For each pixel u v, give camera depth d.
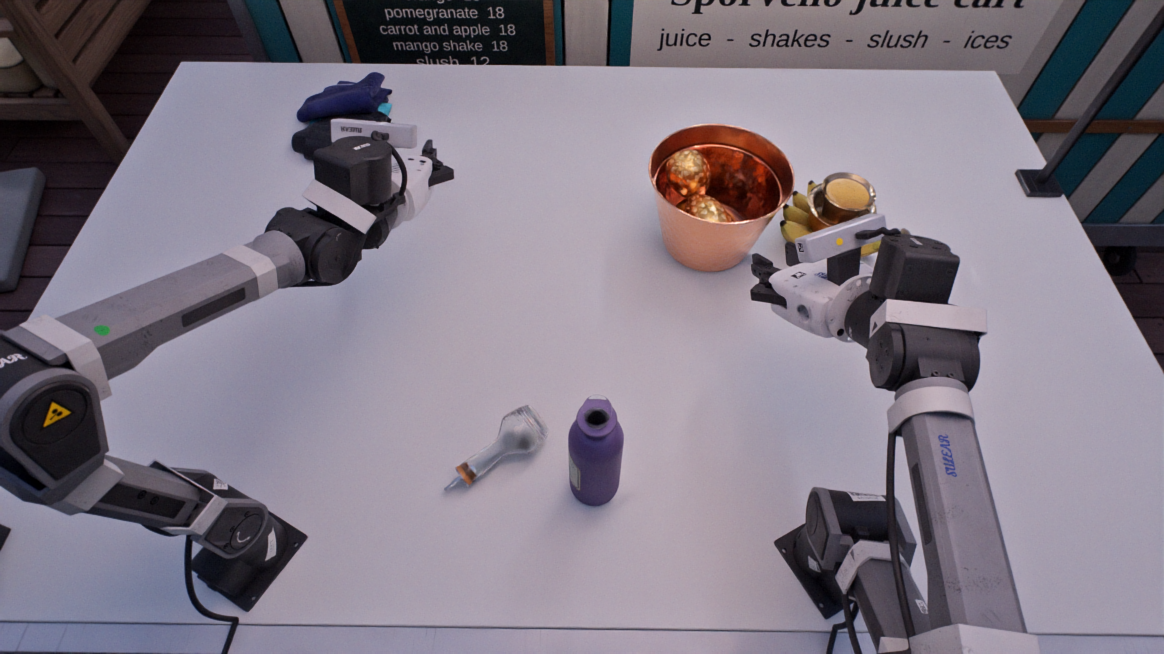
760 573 0.791
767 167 1.022
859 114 1.276
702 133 1.037
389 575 0.788
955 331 0.563
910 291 0.590
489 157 1.201
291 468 0.863
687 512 0.833
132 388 0.928
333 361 0.955
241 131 1.237
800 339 0.981
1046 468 0.869
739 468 0.866
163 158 1.194
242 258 0.598
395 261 1.061
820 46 1.492
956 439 0.511
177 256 1.065
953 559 0.456
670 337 0.982
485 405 0.916
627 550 0.806
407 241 1.086
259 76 1.332
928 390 0.529
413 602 0.771
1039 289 1.037
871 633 0.565
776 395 0.928
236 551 0.690
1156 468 0.870
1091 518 0.831
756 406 0.918
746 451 0.880
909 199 1.147
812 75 1.345
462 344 0.973
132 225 1.102
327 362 0.954
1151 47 1.492
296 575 0.787
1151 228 1.958
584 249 1.078
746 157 1.046
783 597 0.776
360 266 1.055
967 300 1.024
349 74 1.338
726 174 1.079
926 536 0.485
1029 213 1.130
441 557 0.800
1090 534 0.820
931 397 0.525
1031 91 1.587
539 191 1.153
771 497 0.844
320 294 1.023
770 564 0.797
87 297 1.017
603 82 1.328
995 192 1.158
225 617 0.726
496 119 1.261
